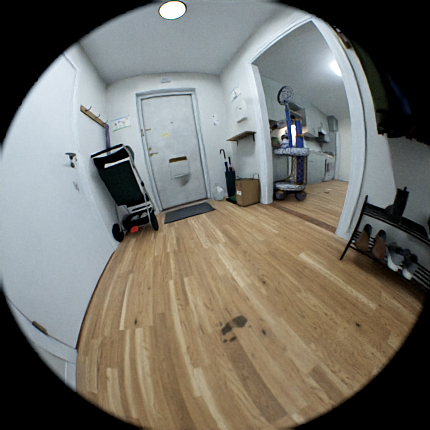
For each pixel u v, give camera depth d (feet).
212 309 1.460
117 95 2.693
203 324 1.244
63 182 1.303
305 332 0.831
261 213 4.283
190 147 5.729
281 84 4.344
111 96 2.570
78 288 1.170
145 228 4.464
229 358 0.783
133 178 3.345
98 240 2.407
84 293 1.263
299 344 0.724
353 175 1.556
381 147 0.716
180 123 4.974
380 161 0.849
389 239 0.901
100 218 2.699
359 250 1.182
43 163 0.667
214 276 2.070
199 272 2.201
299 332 0.864
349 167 8.369
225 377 0.566
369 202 1.328
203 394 0.374
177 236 3.592
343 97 3.147
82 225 1.873
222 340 1.011
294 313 1.128
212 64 3.016
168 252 2.891
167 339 1.016
